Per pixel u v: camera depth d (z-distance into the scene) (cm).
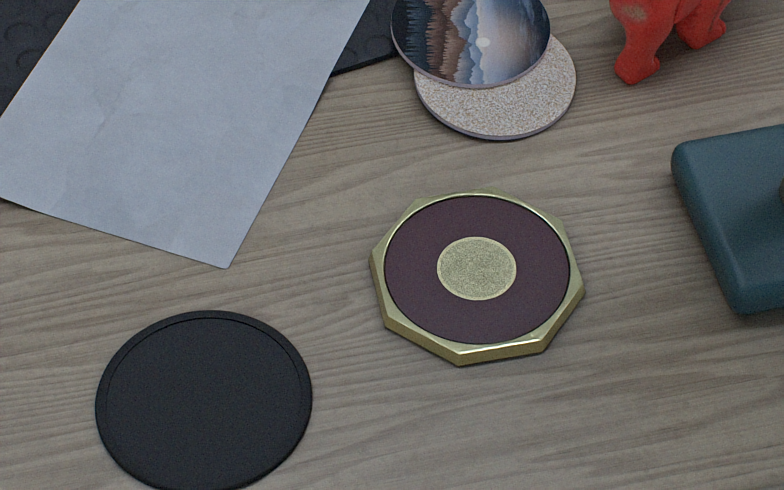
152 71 94.0
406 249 86.4
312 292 85.8
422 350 83.7
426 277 85.3
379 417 81.4
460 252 86.3
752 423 81.2
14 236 87.9
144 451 80.1
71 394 82.3
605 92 93.7
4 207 89.0
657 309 85.1
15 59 94.7
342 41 95.4
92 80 93.7
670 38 96.1
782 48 95.6
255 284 86.1
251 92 93.1
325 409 81.7
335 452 80.3
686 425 81.1
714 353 83.6
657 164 90.7
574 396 82.1
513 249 86.4
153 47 95.1
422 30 94.9
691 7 92.6
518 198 88.2
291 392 82.0
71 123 91.8
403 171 90.4
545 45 94.6
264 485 79.3
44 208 88.9
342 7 96.9
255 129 92.0
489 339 83.1
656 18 91.2
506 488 79.2
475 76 93.1
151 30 95.9
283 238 87.8
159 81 93.6
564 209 88.9
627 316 84.9
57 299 85.6
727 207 85.8
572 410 81.6
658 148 91.3
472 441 80.6
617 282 86.1
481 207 88.0
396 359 83.4
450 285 85.1
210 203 89.1
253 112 92.5
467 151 91.2
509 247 86.4
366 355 83.5
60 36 95.6
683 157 88.0
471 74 93.2
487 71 93.3
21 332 84.4
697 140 88.6
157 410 81.4
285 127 92.1
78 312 85.1
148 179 90.0
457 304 84.4
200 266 86.8
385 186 89.8
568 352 83.6
